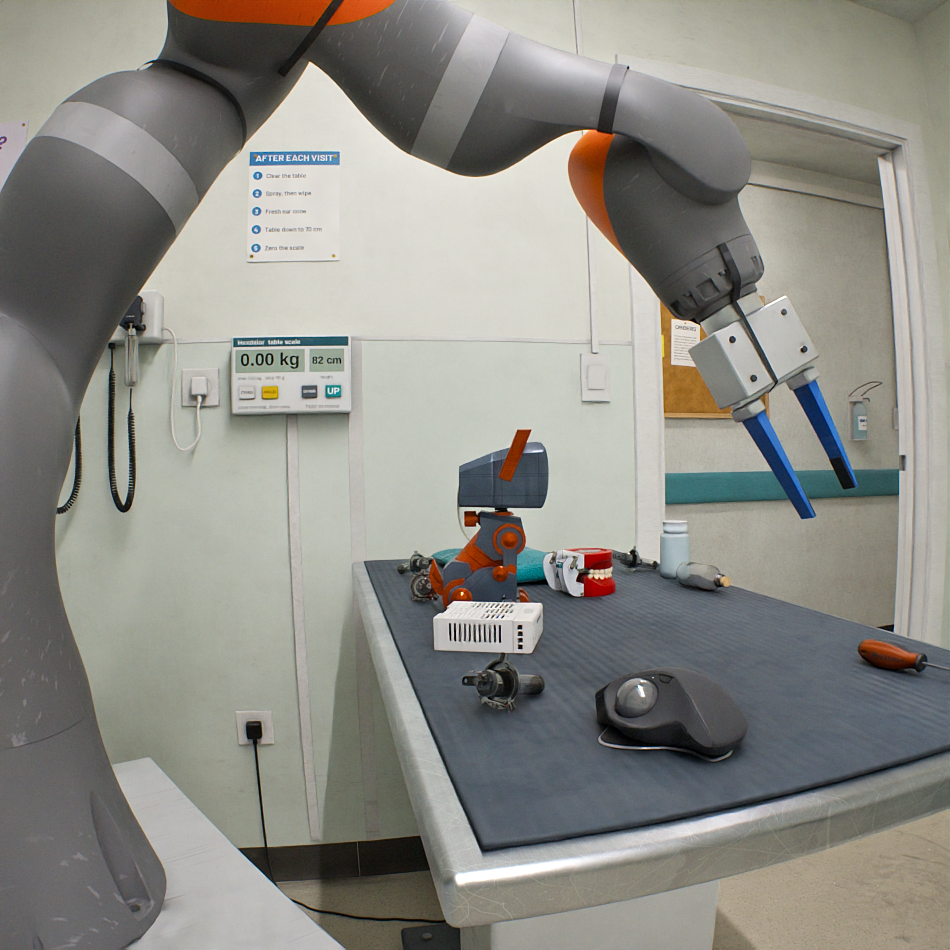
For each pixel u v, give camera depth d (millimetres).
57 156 406
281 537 1570
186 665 1535
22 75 1384
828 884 1461
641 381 1715
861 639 731
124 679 1505
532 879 343
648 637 801
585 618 911
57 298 456
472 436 1650
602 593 1057
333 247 1564
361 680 1617
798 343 592
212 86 510
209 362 1521
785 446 3315
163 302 1480
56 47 1397
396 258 1597
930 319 1914
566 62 516
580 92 509
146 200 443
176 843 560
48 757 404
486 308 1645
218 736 1554
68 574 1471
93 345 490
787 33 1798
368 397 1597
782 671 642
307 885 1580
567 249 1680
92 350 492
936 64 1849
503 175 1640
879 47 1874
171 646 1526
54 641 416
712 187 529
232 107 520
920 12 1829
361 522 1604
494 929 842
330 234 1561
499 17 1620
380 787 1638
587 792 421
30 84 1390
